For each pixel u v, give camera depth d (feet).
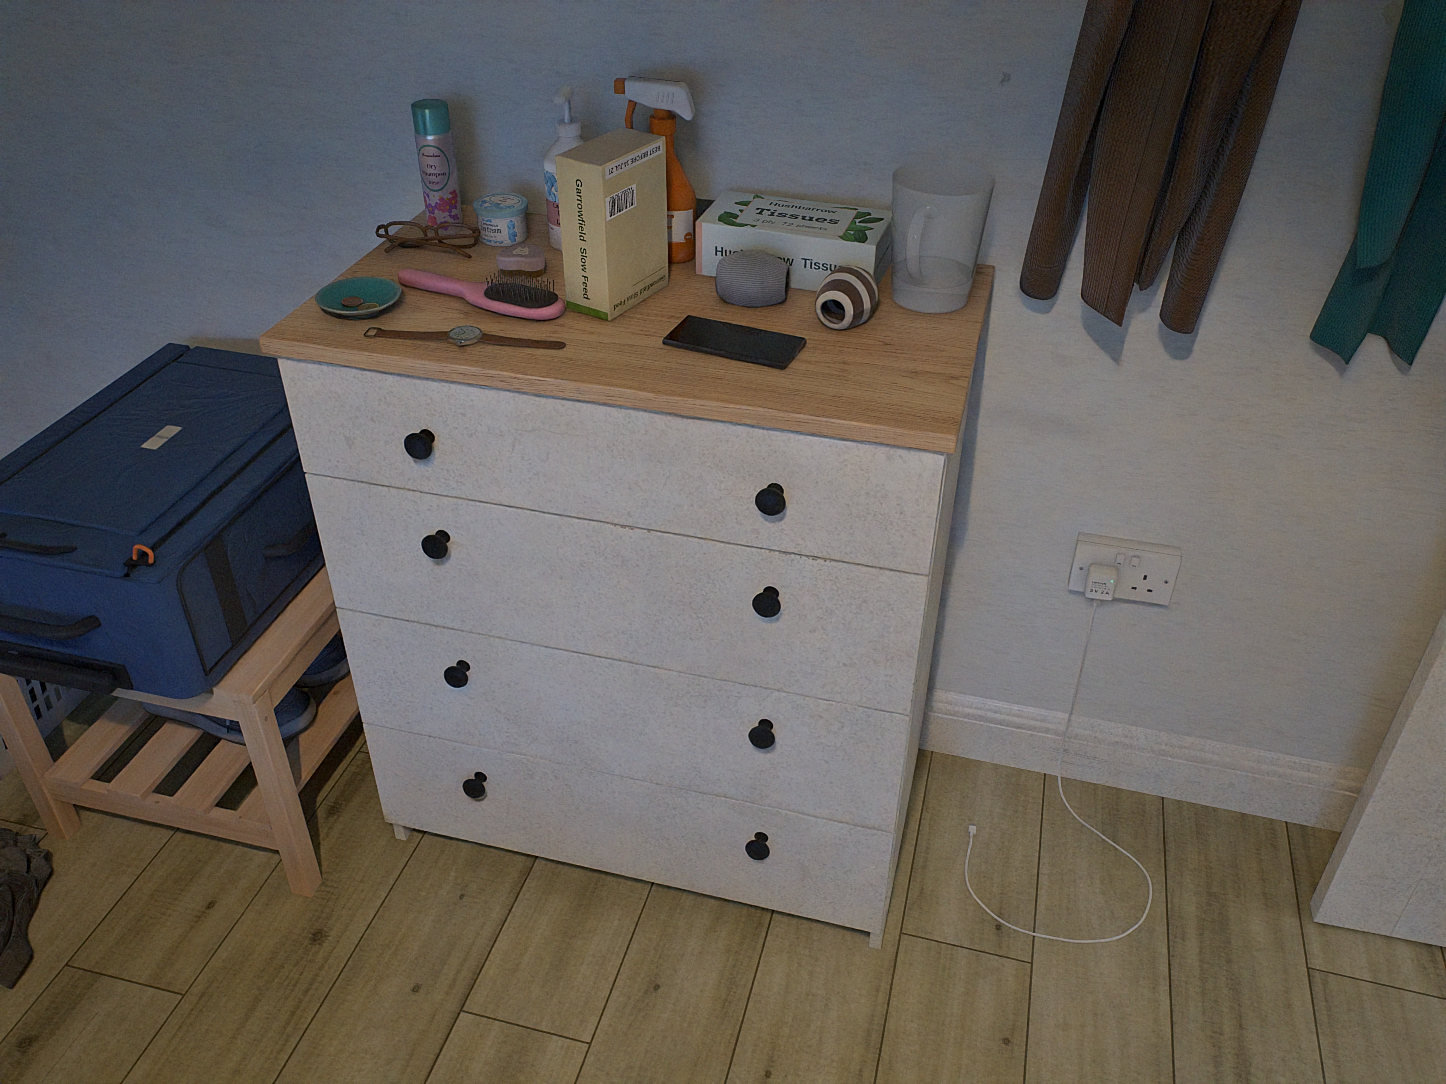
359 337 4.571
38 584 4.952
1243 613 5.933
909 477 4.216
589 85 5.273
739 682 4.992
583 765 5.547
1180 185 4.471
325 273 6.195
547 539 4.817
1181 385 5.352
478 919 5.970
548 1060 5.379
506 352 4.488
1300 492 5.496
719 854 5.657
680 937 5.896
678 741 5.290
